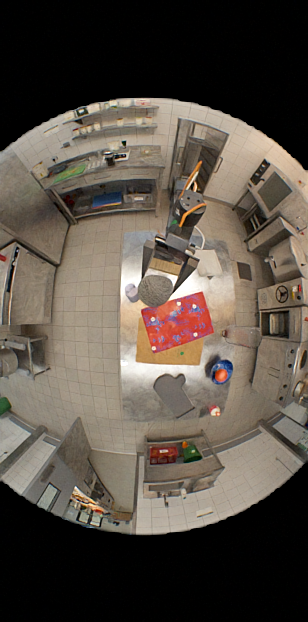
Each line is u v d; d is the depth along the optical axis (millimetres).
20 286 917
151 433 1519
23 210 611
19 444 774
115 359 1566
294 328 788
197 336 671
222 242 698
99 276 1604
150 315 680
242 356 1556
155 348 671
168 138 537
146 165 735
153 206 1436
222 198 1497
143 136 525
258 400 1518
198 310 678
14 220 561
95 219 1640
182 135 378
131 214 1639
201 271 665
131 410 663
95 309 1589
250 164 510
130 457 1493
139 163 738
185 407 641
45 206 890
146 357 674
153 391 668
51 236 1187
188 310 678
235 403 1526
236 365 1552
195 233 1623
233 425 1505
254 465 542
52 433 1504
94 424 1527
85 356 1568
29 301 1072
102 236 1626
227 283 688
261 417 1495
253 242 1375
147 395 667
